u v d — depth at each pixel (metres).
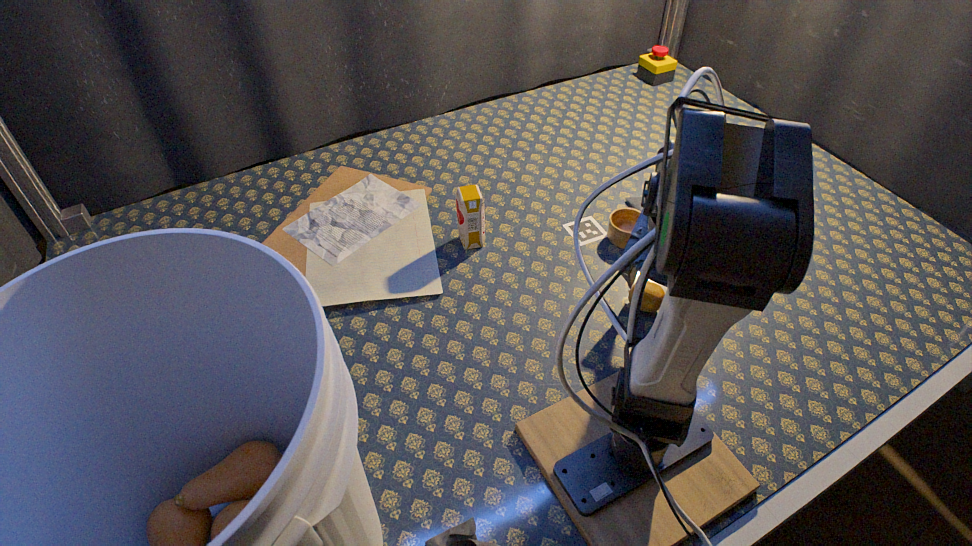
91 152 0.940
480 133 1.196
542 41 1.277
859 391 0.734
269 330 0.505
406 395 0.736
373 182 1.064
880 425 0.700
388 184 1.060
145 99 0.941
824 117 1.146
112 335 0.476
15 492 0.414
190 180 1.073
